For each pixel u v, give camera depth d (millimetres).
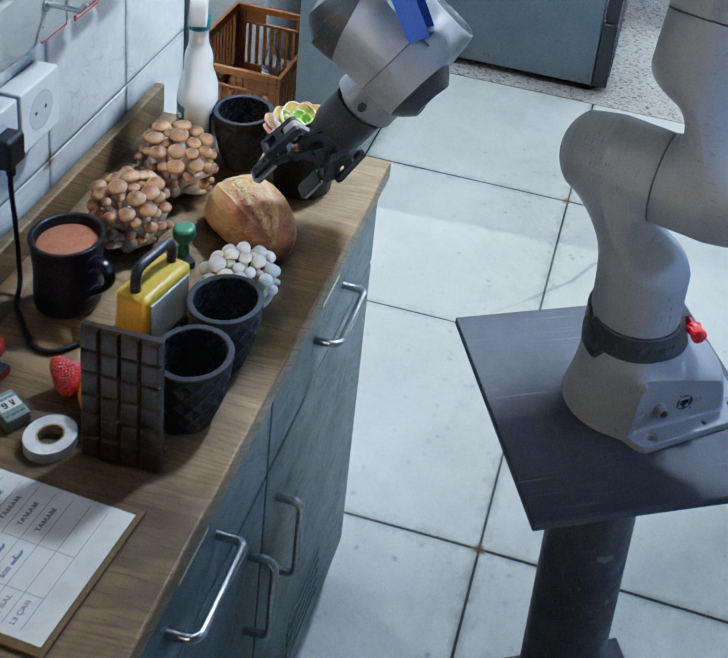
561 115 3831
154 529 1235
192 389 1293
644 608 2279
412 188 3373
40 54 1531
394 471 2484
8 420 1315
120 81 1779
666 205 1358
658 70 1374
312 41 1449
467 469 2511
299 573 1885
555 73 3974
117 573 1188
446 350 2812
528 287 3050
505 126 3730
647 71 4169
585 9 3855
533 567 2325
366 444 2537
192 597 1323
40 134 1506
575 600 1639
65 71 1605
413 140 3595
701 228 1348
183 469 1303
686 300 3083
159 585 1181
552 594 1656
